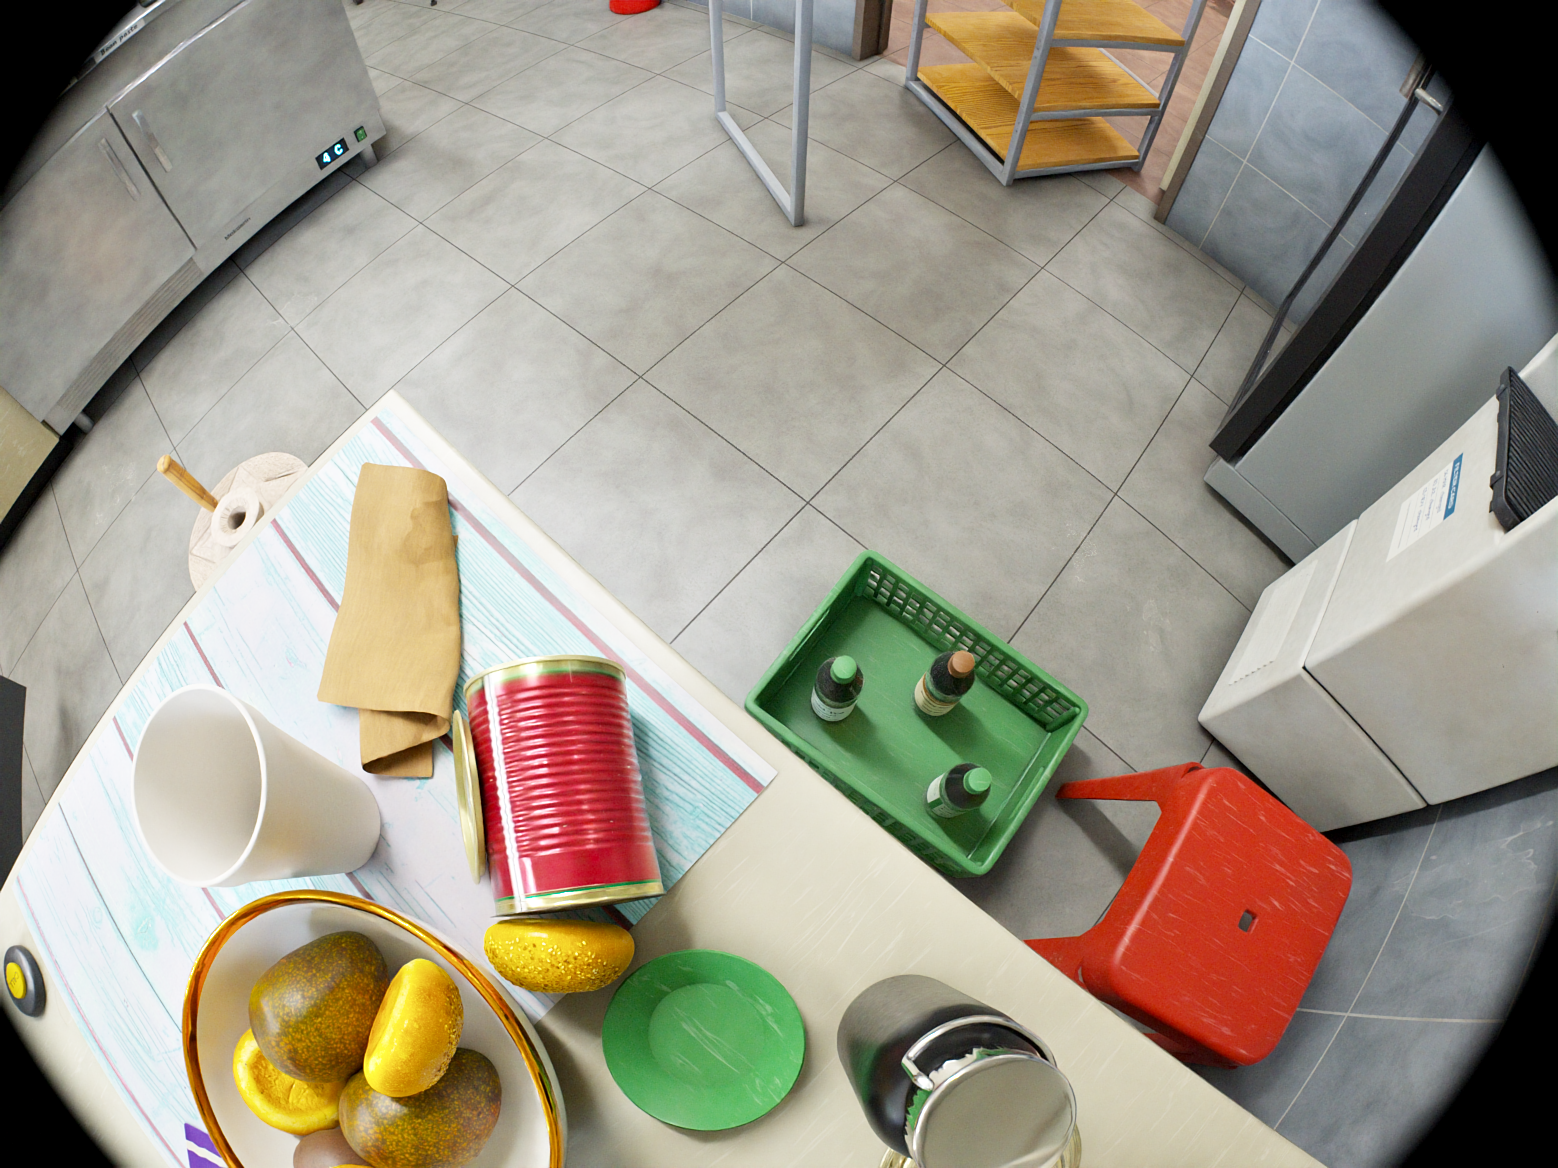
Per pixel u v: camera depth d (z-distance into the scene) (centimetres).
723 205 158.1
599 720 36.0
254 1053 29.8
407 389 141.4
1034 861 109.6
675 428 136.6
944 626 115.0
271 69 117.3
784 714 117.7
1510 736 56.7
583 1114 35.2
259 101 121.4
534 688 35.3
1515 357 58.7
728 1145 34.7
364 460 49.7
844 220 156.2
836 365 141.4
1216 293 152.0
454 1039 28.5
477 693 36.2
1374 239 68.4
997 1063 20.7
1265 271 146.0
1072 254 154.1
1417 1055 49.7
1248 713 101.1
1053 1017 37.0
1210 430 137.5
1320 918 63.2
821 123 170.4
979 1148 19.6
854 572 110.4
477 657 44.6
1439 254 60.6
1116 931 66.5
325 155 153.2
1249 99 113.7
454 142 172.5
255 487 121.3
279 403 141.8
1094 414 138.1
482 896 39.6
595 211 158.4
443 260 154.5
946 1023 24.7
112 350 134.0
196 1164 30.7
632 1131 34.9
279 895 31.1
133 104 92.8
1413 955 63.8
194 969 29.2
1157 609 123.9
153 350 151.5
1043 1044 24.1
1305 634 89.7
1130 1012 65.0
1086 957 68.6
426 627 44.6
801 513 130.4
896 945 38.9
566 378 141.0
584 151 167.4
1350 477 99.8
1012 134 148.4
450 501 48.4
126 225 113.1
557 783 33.7
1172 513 130.6
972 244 154.0
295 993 28.8
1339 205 115.5
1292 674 87.5
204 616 45.6
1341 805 94.8
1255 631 111.5
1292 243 133.7
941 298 147.8
